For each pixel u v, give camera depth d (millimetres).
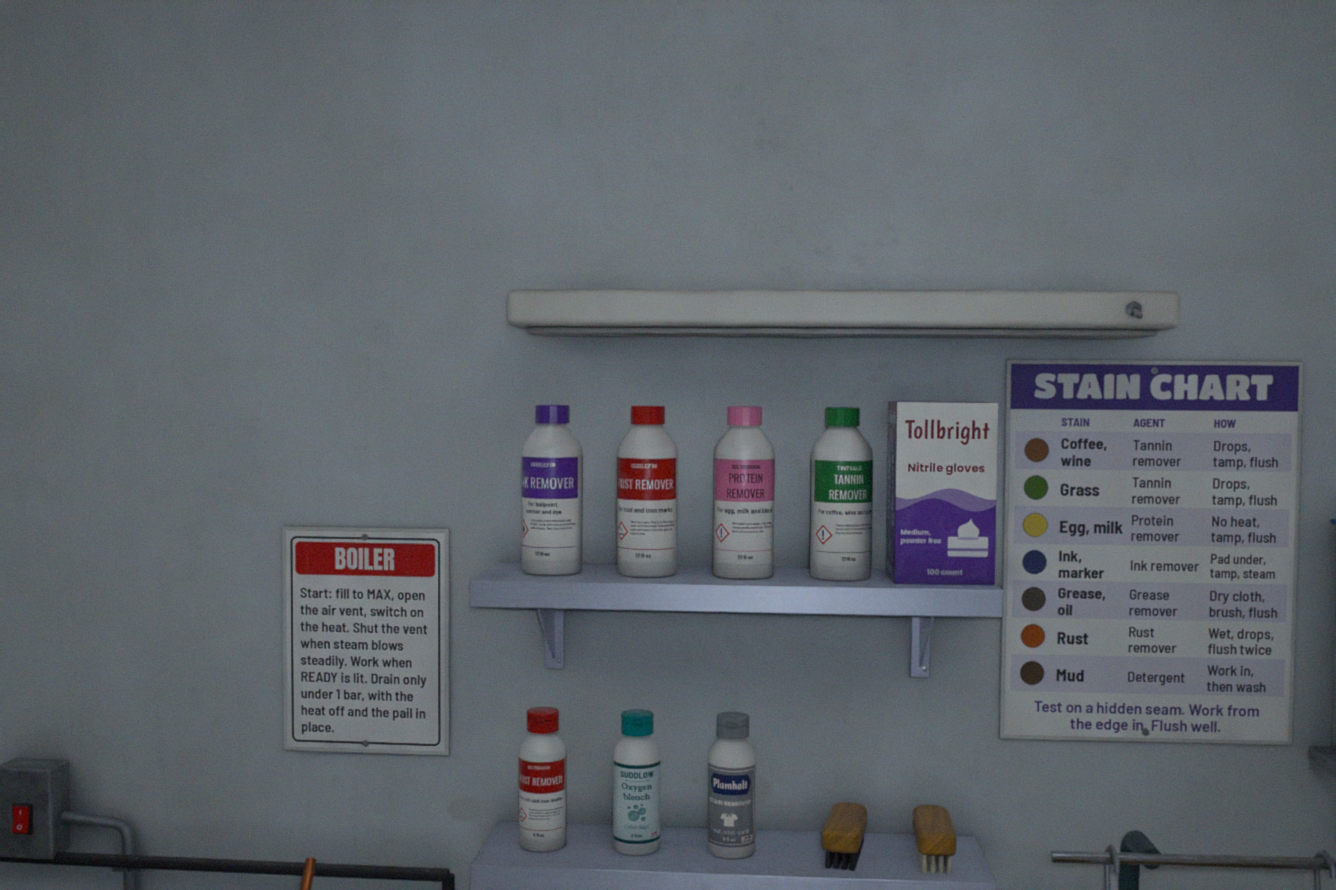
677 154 1538
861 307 1380
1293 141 1482
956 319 1373
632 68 1538
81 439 1610
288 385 1587
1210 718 1512
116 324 1601
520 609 1575
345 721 1594
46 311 1607
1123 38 1492
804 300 1384
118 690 1620
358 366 1579
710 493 1551
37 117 1598
